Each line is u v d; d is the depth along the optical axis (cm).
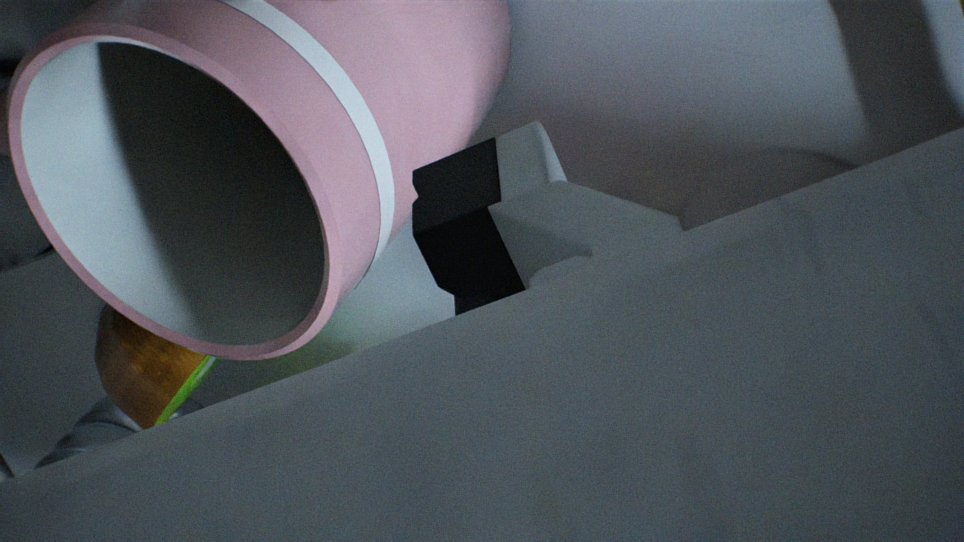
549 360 10.3
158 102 35.4
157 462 11.2
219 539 10.1
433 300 42.3
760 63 33.4
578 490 9.1
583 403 9.8
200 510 10.5
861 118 33.1
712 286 10.3
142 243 34.1
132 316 33.1
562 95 36.3
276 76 28.2
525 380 10.2
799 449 8.7
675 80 34.6
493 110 37.4
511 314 11.0
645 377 9.8
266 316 32.9
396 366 11.0
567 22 35.0
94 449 11.9
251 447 10.9
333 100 29.0
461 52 32.7
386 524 9.6
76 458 11.9
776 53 33.1
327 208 28.5
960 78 31.6
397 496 9.8
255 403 11.5
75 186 33.2
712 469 8.8
